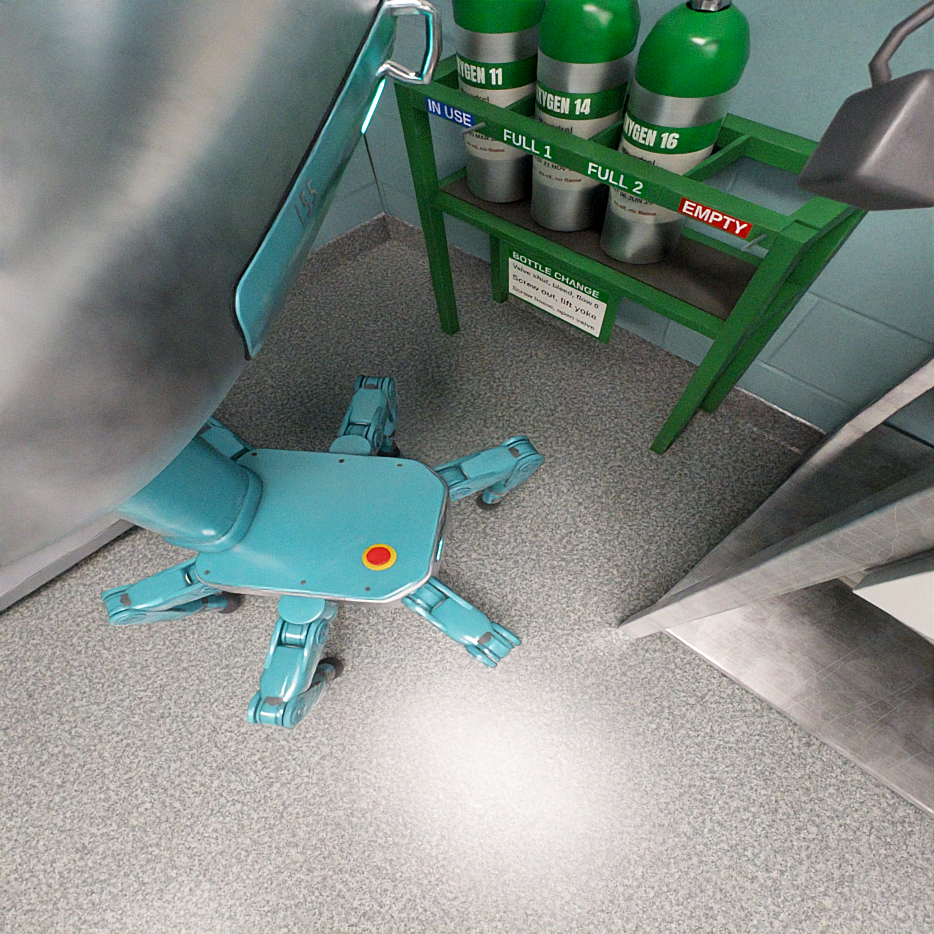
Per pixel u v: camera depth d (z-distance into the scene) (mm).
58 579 1109
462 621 801
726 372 1079
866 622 787
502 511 1134
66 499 144
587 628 1015
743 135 691
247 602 1068
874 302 801
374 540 840
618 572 1062
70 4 158
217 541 815
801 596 809
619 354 1301
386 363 1333
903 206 127
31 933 841
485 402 1265
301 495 882
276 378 1327
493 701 963
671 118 626
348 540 842
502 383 1288
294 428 1256
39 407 124
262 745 946
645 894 824
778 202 772
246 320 174
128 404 143
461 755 924
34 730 975
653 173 662
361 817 888
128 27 156
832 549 351
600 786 893
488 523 1123
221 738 954
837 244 737
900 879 820
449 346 1349
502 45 700
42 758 953
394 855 862
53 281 122
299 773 923
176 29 160
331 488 885
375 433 966
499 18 672
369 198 1391
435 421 1246
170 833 891
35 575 1014
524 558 1084
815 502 878
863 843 842
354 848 869
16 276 119
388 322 1396
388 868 855
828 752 900
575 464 1178
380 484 885
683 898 820
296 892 846
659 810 873
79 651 1038
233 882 856
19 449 125
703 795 880
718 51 564
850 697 741
